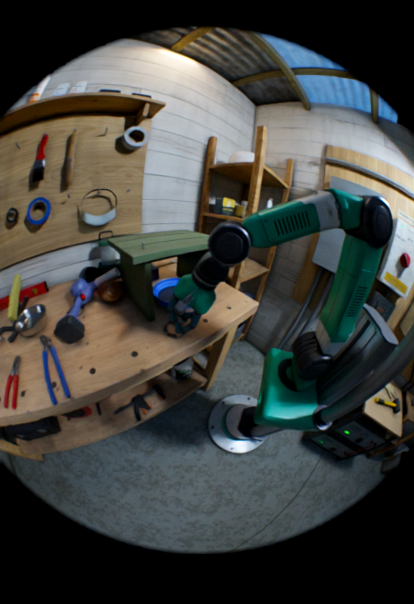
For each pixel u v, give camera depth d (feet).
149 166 1.842
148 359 1.068
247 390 3.455
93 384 0.762
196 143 2.022
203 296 0.982
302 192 2.445
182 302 0.843
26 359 0.630
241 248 0.735
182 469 1.550
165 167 2.014
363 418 0.938
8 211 0.572
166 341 1.257
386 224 0.340
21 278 1.084
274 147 2.369
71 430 1.225
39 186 0.840
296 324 3.506
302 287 3.124
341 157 1.301
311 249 2.715
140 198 2.018
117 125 1.039
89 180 1.341
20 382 0.433
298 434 2.106
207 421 2.667
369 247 0.480
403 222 0.680
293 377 1.261
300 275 3.096
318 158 1.754
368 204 0.362
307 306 3.113
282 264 3.461
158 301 1.639
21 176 0.521
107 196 1.659
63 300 1.440
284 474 1.197
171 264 2.748
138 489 0.887
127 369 0.951
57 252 1.540
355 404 0.490
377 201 0.317
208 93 1.259
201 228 3.072
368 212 0.380
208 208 3.088
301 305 3.297
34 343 0.804
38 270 1.384
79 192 1.338
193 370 3.138
